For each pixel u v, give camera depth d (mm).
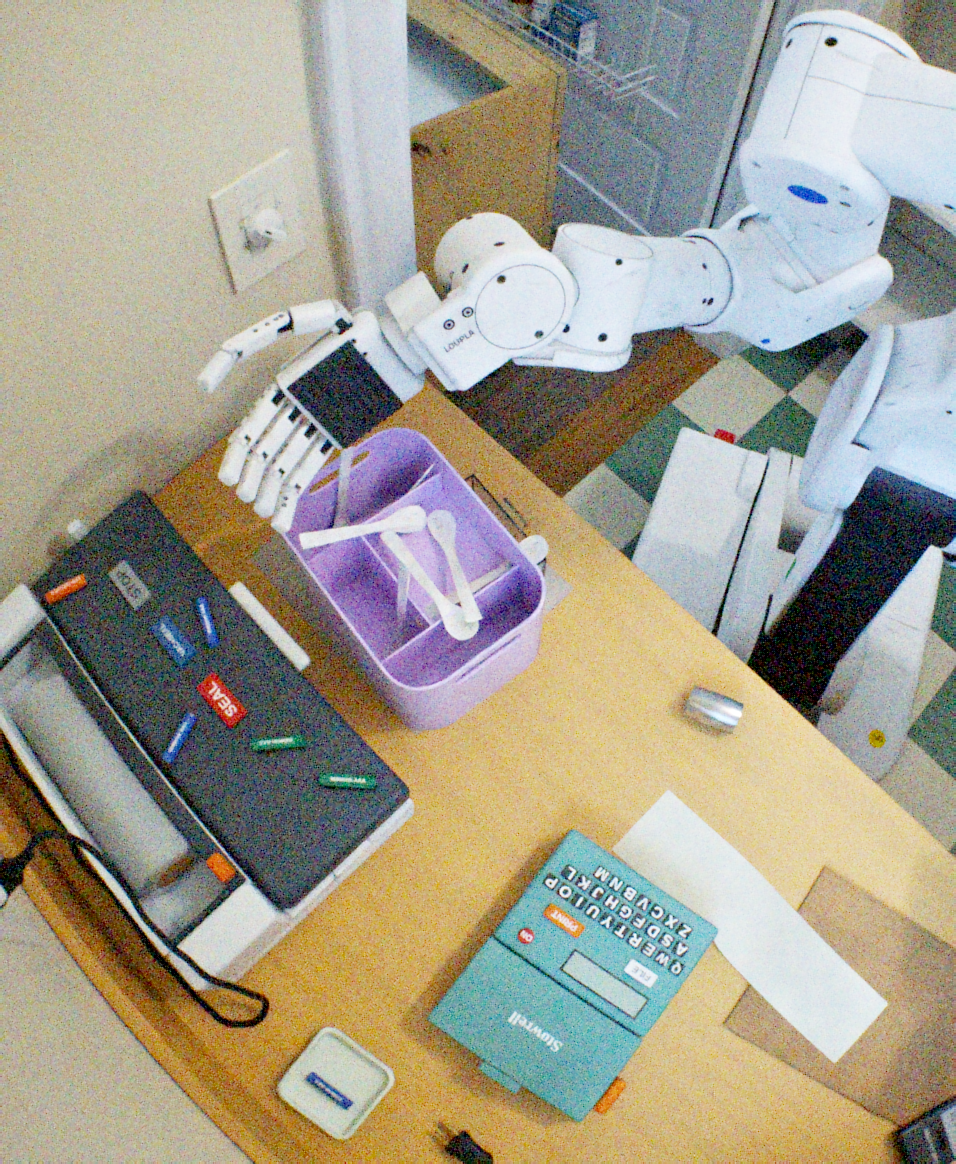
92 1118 404
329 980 706
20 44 379
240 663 714
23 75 400
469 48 1316
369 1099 667
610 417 2023
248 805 672
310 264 807
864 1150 682
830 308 798
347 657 816
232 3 495
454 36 1329
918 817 1742
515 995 682
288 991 698
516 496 894
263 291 782
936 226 1831
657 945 708
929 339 768
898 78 508
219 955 613
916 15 1390
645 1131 681
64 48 411
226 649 717
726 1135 684
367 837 689
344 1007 699
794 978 739
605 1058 668
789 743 826
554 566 870
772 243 795
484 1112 676
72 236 549
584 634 847
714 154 1612
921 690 1848
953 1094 706
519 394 2024
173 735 676
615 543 1906
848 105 523
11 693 734
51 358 619
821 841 793
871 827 802
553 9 1529
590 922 711
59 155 481
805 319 799
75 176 509
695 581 1471
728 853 782
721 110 1515
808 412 2085
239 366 833
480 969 687
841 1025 725
